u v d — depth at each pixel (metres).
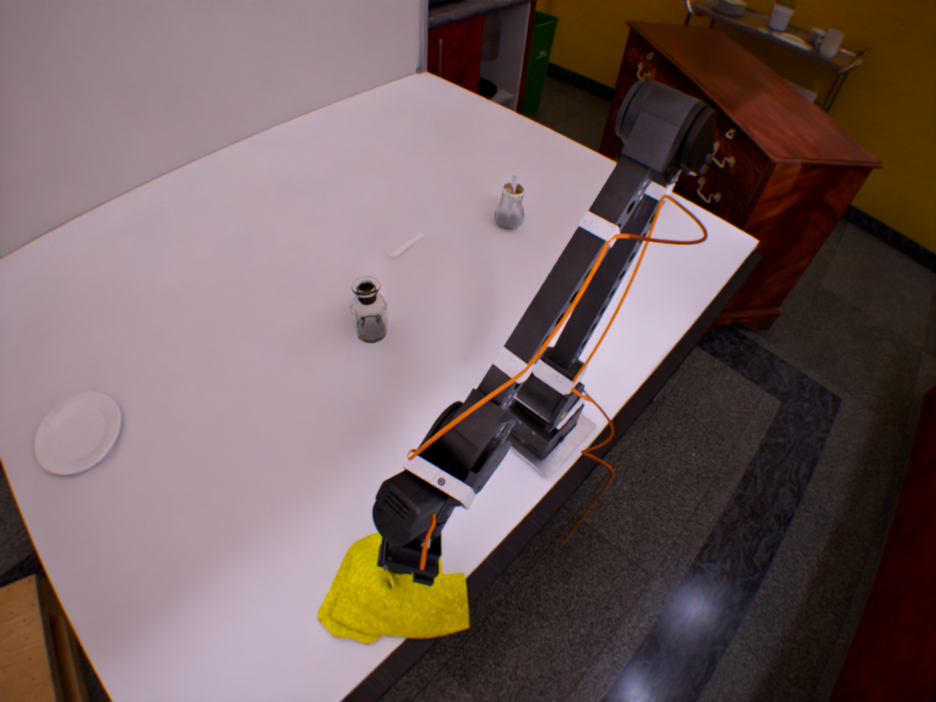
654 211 0.585
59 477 0.743
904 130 2.250
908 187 2.381
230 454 0.804
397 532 0.524
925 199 2.344
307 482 0.785
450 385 0.921
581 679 1.239
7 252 1.070
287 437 0.832
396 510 0.513
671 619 1.346
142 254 1.093
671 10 2.769
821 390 1.906
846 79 2.327
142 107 1.149
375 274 1.091
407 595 0.636
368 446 0.833
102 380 0.872
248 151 1.384
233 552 0.703
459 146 1.449
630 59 2.180
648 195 0.580
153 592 0.651
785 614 1.350
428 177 1.337
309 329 0.983
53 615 1.138
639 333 1.029
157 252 1.100
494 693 1.210
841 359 2.020
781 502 1.591
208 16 1.135
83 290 1.012
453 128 1.516
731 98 1.635
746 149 1.529
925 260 2.496
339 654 0.628
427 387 0.915
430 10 1.850
